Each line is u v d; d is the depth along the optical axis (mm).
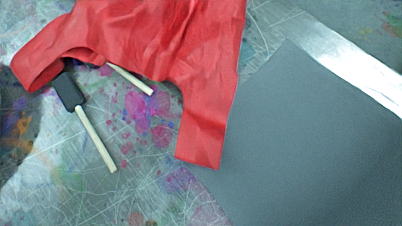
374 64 463
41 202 424
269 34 506
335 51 479
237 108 449
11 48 550
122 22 461
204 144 405
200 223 391
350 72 461
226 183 406
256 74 470
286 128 430
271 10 527
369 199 382
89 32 486
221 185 405
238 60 490
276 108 444
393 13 1437
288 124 432
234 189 401
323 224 375
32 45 510
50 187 432
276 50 486
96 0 493
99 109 477
